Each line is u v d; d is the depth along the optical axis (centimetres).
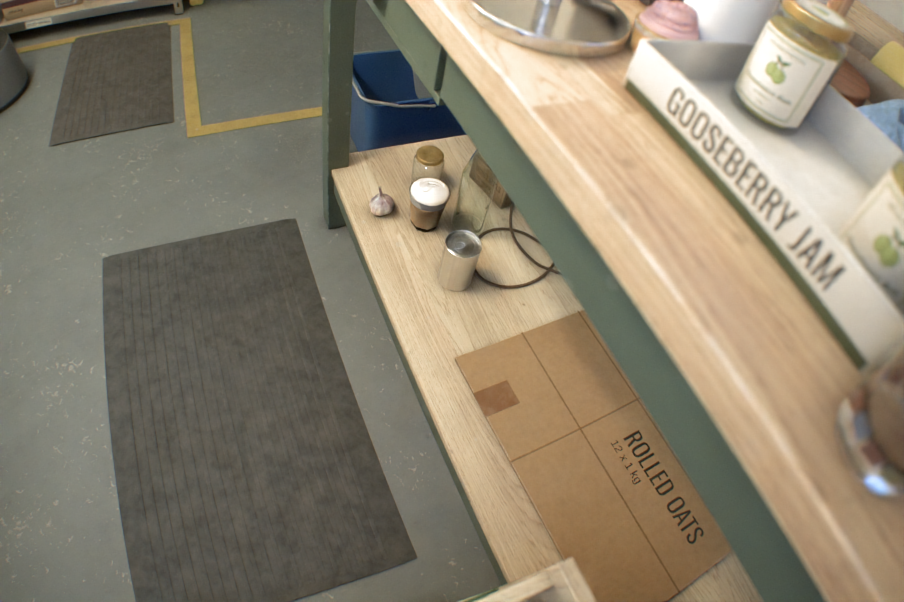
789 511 21.8
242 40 205.8
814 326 27.5
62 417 96.5
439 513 98.4
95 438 95.4
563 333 105.6
